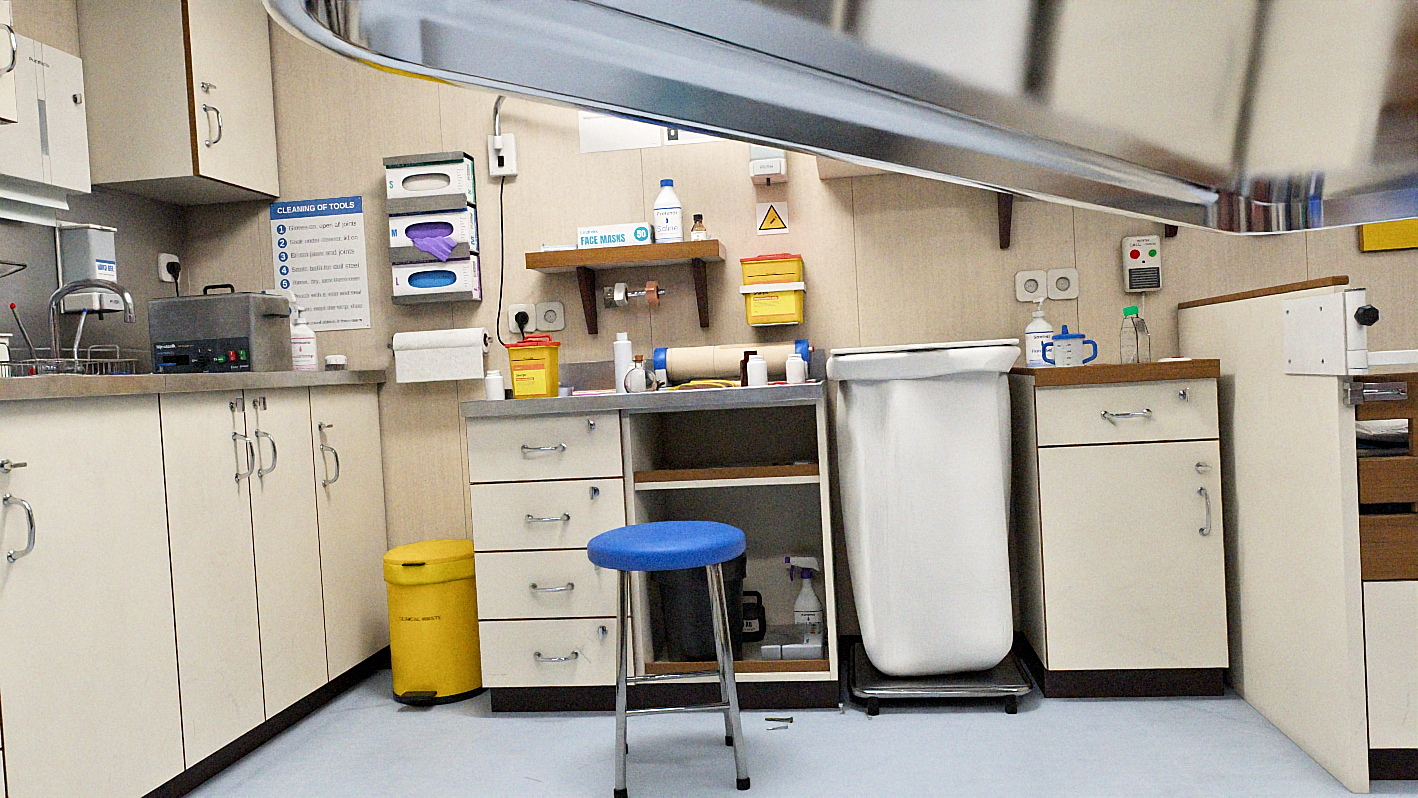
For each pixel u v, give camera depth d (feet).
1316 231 9.138
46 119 8.189
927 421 8.184
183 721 7.115
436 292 9.931
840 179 9.653
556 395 8.792
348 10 0.495
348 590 9.495
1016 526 9.487
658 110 0.667
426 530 10.292
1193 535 8.082
